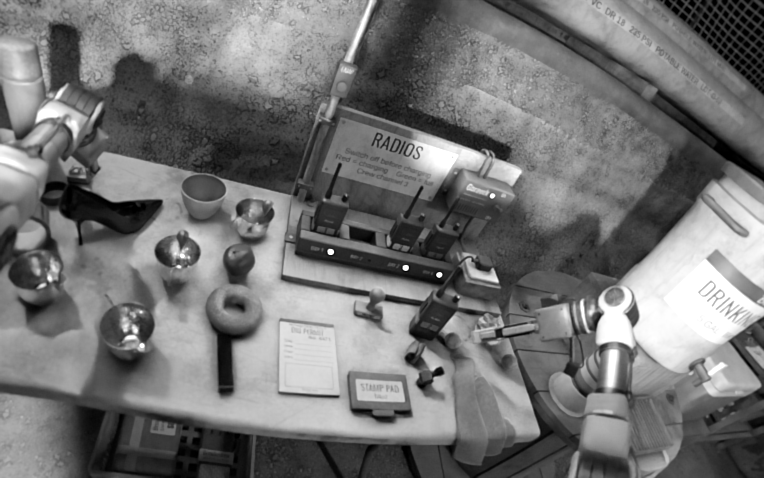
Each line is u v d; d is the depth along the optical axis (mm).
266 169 1457
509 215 1799
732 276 670
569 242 1965
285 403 599
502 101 1538
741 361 1380
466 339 863
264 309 717
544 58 1413
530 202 1805
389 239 882
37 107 657
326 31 1272
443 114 1556
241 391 583
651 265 859
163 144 1321
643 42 1649
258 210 847
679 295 763
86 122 470
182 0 1102
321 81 1379
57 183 690
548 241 1896
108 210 629
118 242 681
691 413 1373
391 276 894
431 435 655
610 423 466
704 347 761
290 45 1279
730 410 1896
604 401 497
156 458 956
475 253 1099
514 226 1823
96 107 500
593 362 815
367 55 1341
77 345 513
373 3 669
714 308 708
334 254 837
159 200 777
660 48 1677
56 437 923
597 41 1707
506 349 887
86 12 1082
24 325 492
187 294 670
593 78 1479
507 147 1658
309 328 718
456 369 781
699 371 773
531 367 931
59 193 695
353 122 856
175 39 1175
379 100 1474
